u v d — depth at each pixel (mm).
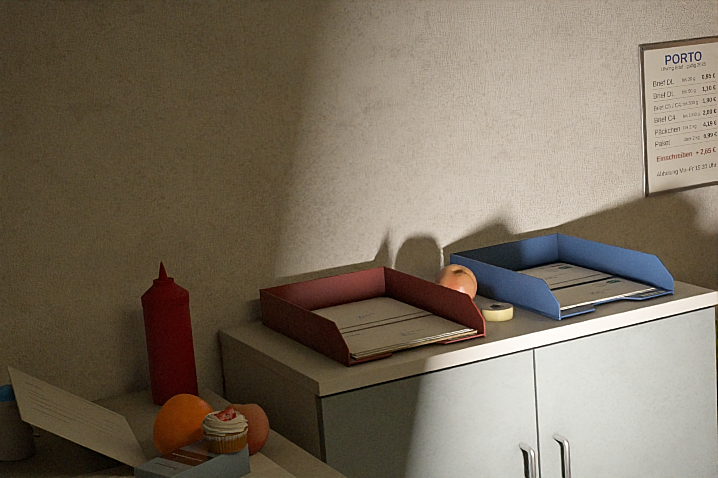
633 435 2431
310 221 2544
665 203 2930
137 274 2402
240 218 2478
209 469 1913
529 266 2733
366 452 2179
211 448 1938
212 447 1935
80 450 2127
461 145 2673
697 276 3001
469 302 2315
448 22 2621
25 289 2313
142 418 2260
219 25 2408
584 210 2832
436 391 2224
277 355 2277
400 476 2215
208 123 2424
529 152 2749
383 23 2557
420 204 2648
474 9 2643
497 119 2703
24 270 2307
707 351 2484
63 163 2313
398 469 2211
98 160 2340
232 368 2446
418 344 2244
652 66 2852
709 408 2506
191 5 2379
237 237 2480
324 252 2566
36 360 2339
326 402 2132
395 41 2573
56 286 2337
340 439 2153
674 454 2482
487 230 2728
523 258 2723
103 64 2321
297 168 2516
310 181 2532
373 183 2594
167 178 2403
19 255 2300
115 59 2329
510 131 2721
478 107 2678
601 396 2384
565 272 2651
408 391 2199
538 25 2717
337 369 2173
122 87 2342
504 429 2298
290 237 2529
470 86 2663
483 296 2559
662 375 2443
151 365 2313
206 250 2456
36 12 2256
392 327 2342
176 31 2373
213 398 2338
